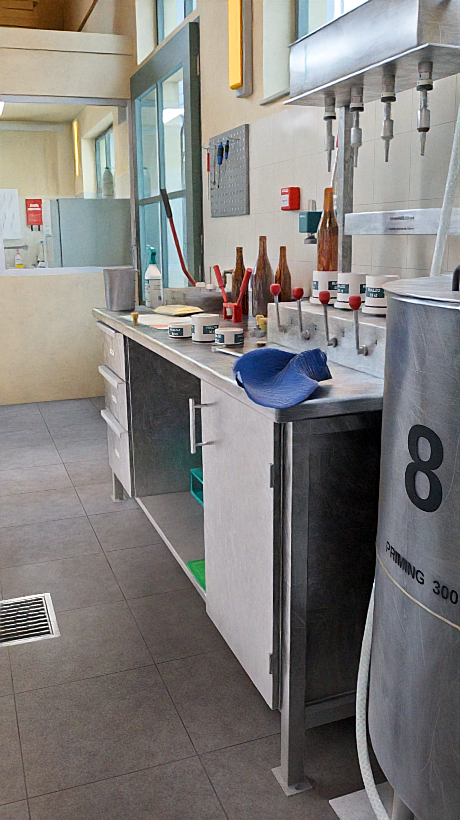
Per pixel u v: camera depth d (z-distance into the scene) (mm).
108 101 5005
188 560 2263
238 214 3305
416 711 998
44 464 3818
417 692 991
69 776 1580
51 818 1459
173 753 1652
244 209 3229
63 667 1997
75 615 2278
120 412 2834
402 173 2085
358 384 1436
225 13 3255
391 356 1009
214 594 1850
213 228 3708
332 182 2094
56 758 1637
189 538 2429
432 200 1965
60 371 5294
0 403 5191
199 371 1699
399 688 1037
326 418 1363
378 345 1486
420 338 907
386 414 1050
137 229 5085
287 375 1396
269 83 2948
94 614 2283
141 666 2000
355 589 1529
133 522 3025
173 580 2507
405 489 976
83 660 2031
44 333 5188
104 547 2783
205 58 3568
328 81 1664
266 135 2966
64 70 4822
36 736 1712
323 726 1738
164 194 3382
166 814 1470
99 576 2543
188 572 2194
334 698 1578
